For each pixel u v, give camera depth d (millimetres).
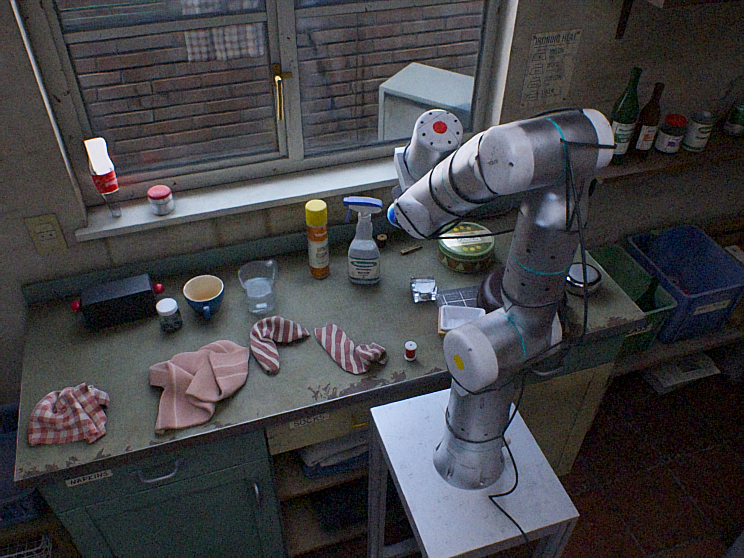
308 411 1515
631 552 2174
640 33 1855
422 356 1624
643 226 2439
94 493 1493
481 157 939
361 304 1763
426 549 1273
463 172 1025
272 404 1505
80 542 1601
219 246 1859
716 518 2269
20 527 1788
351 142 3655
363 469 1937
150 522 1655
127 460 1417
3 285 1708
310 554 2157
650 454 2467
